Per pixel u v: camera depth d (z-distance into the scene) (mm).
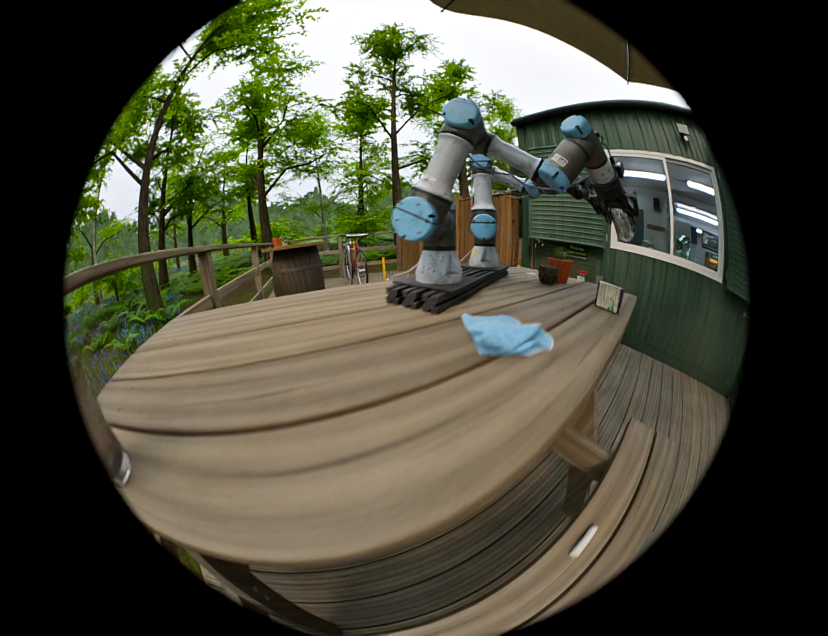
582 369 225
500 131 11153
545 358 267
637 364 1074
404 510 99
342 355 305
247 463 115
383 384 242
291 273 1994
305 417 187
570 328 350
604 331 318
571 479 399
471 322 389
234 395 195
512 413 182
